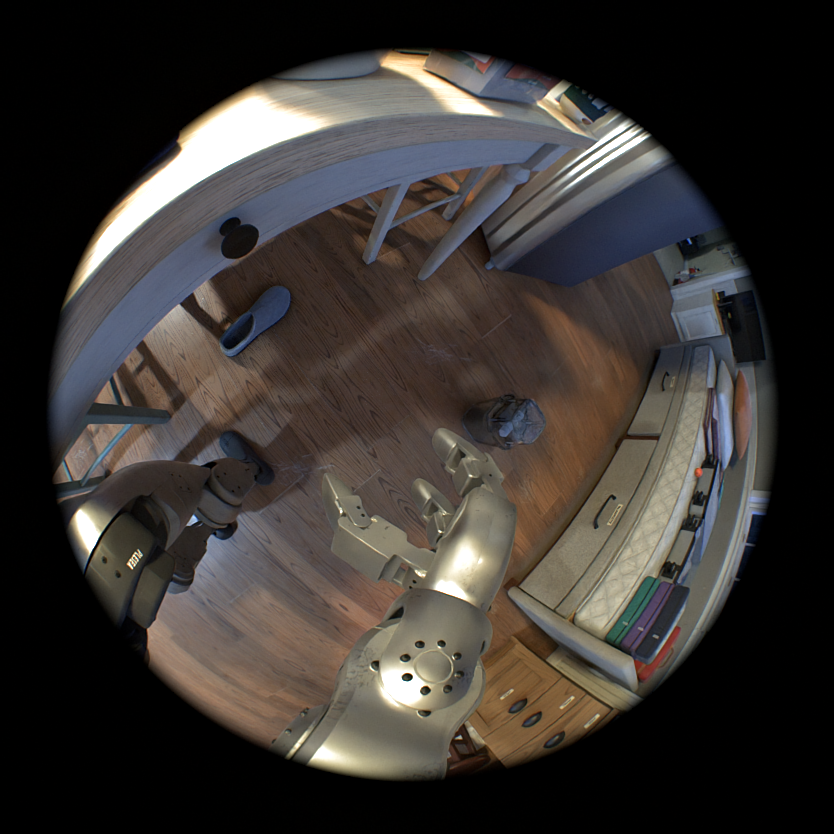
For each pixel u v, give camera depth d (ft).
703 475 2.487
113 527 0.370
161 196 0.222
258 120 0.267
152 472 0.741
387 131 0.412
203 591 2.125
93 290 0.209
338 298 2.762
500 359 3.383
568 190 1.807
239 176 0.307
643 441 3.524
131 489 0.540
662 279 5.958
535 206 2.270
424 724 0.168
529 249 2.699
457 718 0.182
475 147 0.809
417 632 0.279
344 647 2.623
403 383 2.970
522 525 3.457
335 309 2.752
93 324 0.258
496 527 0.462
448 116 0.423
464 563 0.406
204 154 0.240
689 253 7.805
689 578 2.385
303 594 2.530
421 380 3.036
